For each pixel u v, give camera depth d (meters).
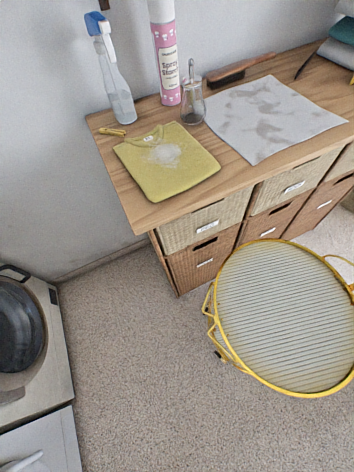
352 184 0.981
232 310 0.637
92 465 0.899
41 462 0.677
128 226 1.164
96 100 0.617
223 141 0.535
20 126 0.585
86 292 1.272
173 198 0.455
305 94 0.612
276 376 0.550
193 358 1.067
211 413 0.957
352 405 0.939
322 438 0.893
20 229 0.859
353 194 1.386
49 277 1.214
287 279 0.671
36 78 0.522
